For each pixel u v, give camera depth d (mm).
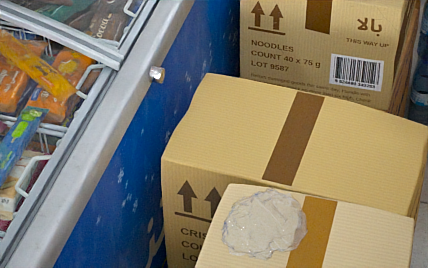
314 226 1477
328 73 2032
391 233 1466
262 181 1577
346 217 1489
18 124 1573
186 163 1609
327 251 1445
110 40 1762
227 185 1609
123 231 1650
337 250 1446
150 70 1605
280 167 1597
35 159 1539
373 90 2032
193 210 1679
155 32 1657
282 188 1570
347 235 1465
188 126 1668
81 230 1454
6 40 1710
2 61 1712
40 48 1741
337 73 2026
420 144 1636
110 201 1554
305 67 2038
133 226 1698
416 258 2329
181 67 1793
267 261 1434
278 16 1972
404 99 2453
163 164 1627
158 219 1842
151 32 1655
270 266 1428
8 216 1481
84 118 1524
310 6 1935
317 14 1942
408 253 1439
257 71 2082
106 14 1842
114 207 1579
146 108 1639
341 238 1461
